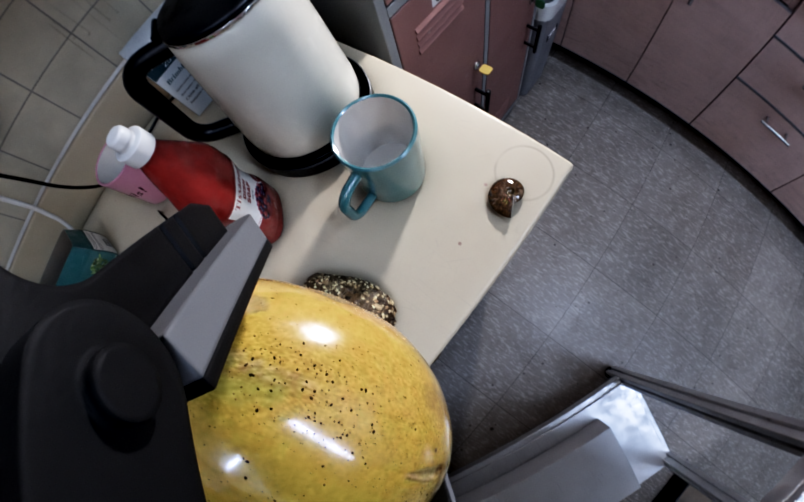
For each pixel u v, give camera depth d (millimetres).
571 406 969
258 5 218
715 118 906
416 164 324
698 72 825
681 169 1107
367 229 385
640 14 823
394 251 373
